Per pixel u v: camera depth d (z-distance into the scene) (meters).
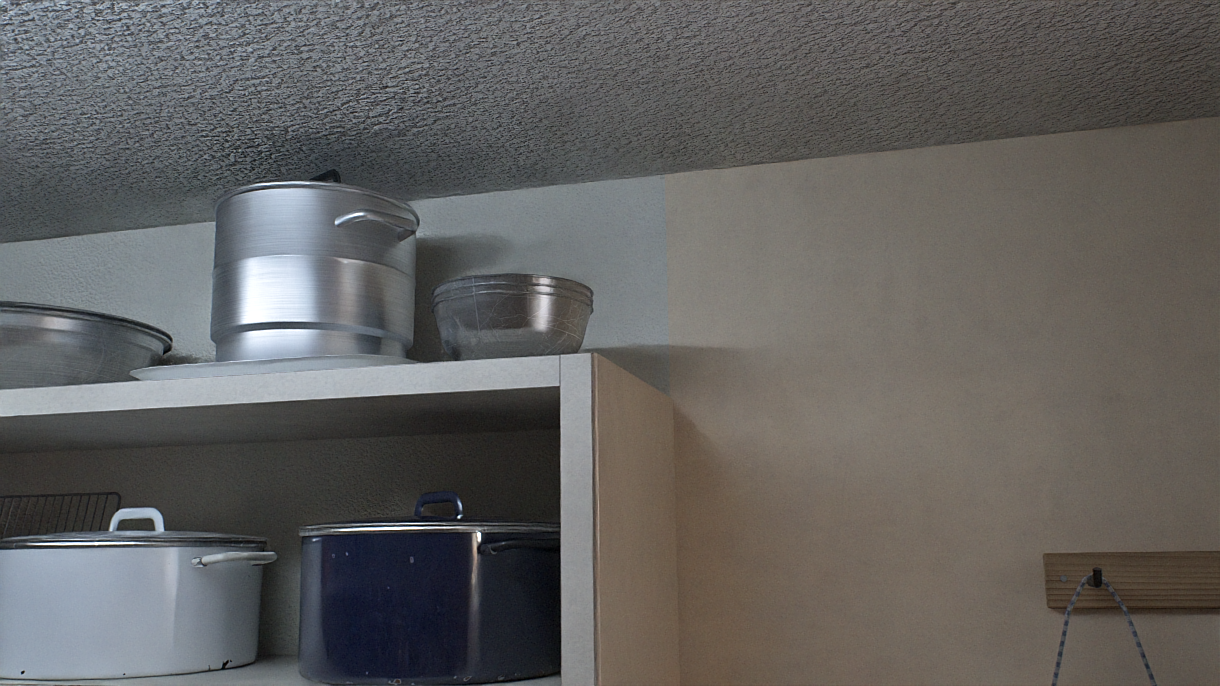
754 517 1.432
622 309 1.533
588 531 1.100
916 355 1.415
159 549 1.322
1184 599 1.268
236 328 1.319
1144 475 1.318
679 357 1.499
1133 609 1.294
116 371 1.495
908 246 1.444
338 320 1.314
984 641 1.331
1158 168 1.379
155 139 1.400
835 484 1.412
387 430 1.513
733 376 1.474
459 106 1.310
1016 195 1.419
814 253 1.475
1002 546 1.345
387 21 1.099
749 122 1.370
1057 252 1.392
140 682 1.244
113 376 1.496
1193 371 1.325
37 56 1.165
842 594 1.385
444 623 1.171
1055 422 1.355
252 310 1.309
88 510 1.706
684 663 1.421
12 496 1.743
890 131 1.406
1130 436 1.330
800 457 1.430
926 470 1.385
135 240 1.777
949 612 1.347
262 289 1.310
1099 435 1.339
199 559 1.333
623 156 1.482
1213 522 1.289
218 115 1.327
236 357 1.318
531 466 1.526
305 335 1.306
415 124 1.362
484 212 1.619
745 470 1.446
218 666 1.358
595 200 1.575
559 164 1.509
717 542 1.438
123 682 1.246
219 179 1.551
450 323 1.260
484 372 1.165
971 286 1.413
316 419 1.383
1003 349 1.388
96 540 1.297
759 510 1.432
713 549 1.438
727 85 1.261
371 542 1.190
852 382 1.430
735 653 1.406
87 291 1.784
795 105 1.320
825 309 1.457
